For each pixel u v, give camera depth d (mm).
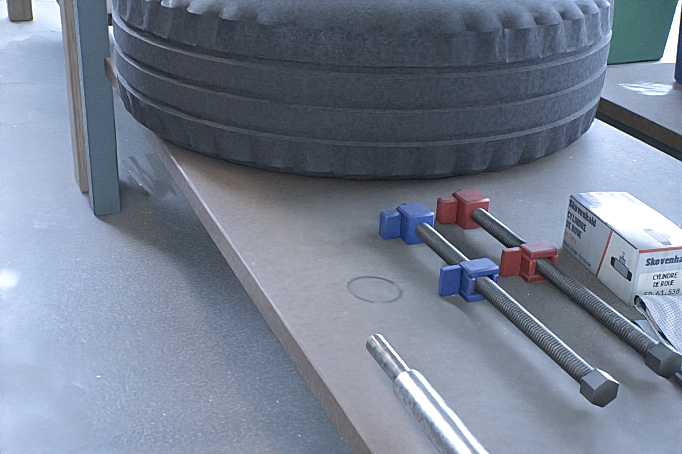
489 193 917
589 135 1085
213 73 891
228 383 1025
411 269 766
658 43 1641
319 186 917
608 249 742
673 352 620
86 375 1029
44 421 953
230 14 867
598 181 956
